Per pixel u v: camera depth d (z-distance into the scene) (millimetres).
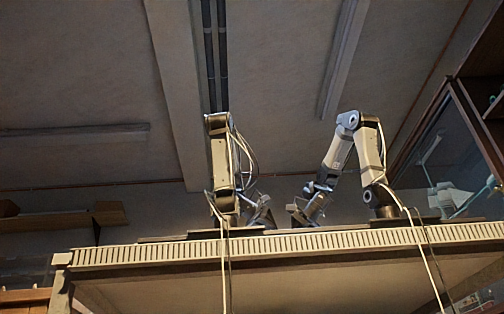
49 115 2915
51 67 2541
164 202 3650
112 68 2589
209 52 2400
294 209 1409
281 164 3741
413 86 2976
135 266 863
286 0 2272
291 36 2491
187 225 3518
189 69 2429
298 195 3723
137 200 3656
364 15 2301
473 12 2352
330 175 1360
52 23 2273
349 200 3702
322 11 2355
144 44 2449
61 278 861
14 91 2688
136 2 2205
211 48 2384
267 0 2262
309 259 904
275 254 872
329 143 3515
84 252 859
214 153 1131
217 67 2657
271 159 3655
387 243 891
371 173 1125
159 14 2090
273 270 909
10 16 2214
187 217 3564
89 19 2271
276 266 892
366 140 1183
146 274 872
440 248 931
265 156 3605
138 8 2238
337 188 3777
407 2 2351
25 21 2248
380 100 3080
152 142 3291
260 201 1368
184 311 1312
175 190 3728
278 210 3625
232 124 1245
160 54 2314
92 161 3448
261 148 3493
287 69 2724
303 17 2379
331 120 3240
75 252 855
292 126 3265
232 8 2287
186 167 3345
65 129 3025
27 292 1365
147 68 2614
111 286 1027
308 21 2406
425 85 2901
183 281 1041
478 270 1187
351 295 1316
